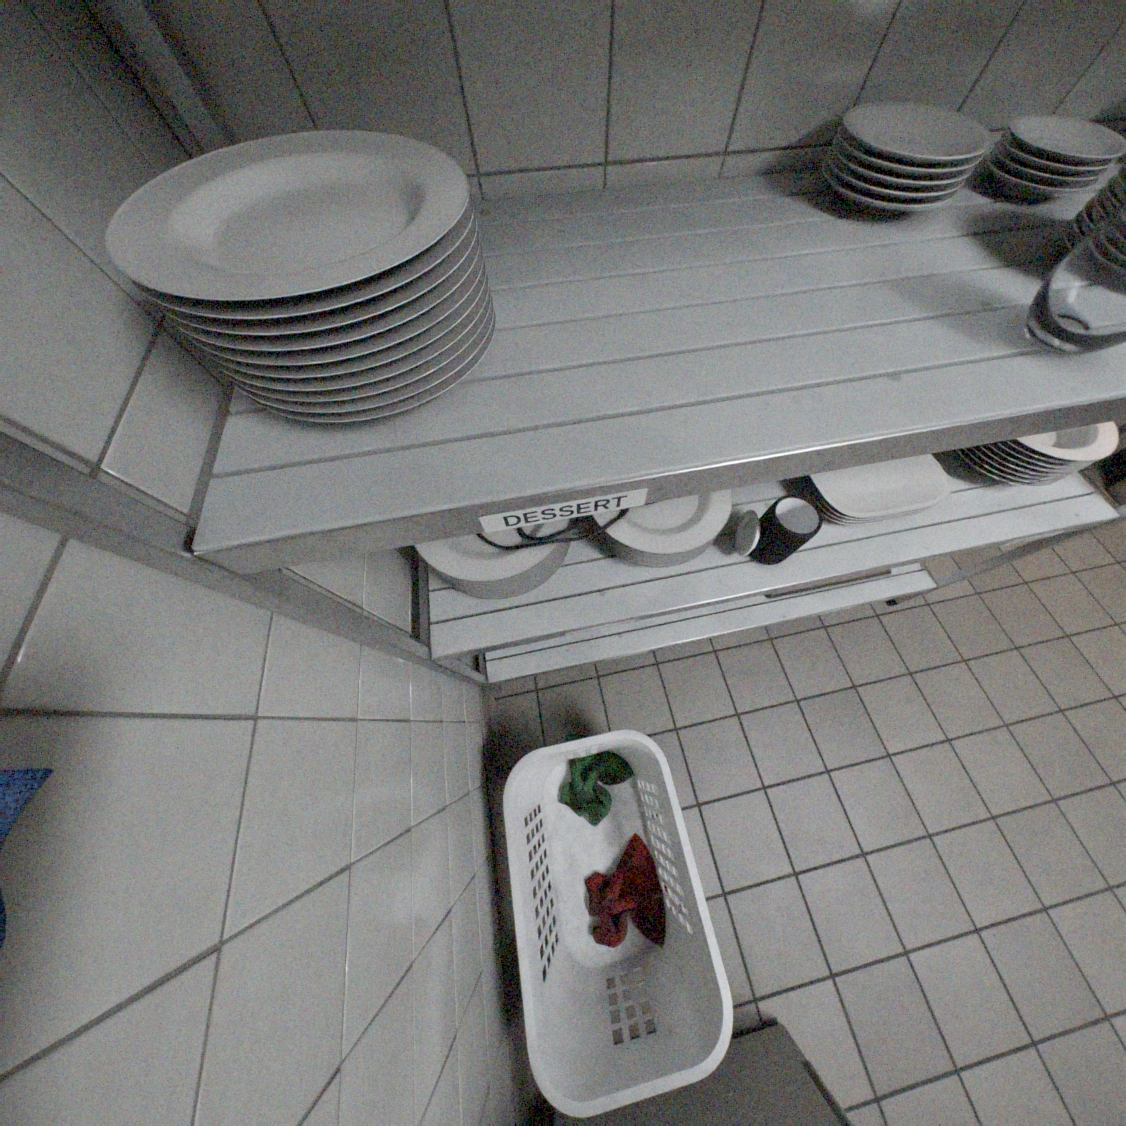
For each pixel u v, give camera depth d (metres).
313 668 0.388
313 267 0.208
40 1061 0.165
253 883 0.279
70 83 0.257
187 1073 0.217
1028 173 0.399
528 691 1.140
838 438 0.268
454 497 0.244
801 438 0.267
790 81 0.391
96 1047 0.183
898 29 0.374
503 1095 0.673
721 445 0.264
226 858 0.262
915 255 0.373
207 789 0.258
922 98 0.425
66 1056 0.173
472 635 0.607
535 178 0.417
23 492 0.160
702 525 0.607
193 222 0.217
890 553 0.676
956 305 0.337
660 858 0.900
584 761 1.052
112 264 0.262
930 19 0.372
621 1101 0.608
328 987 0.329
